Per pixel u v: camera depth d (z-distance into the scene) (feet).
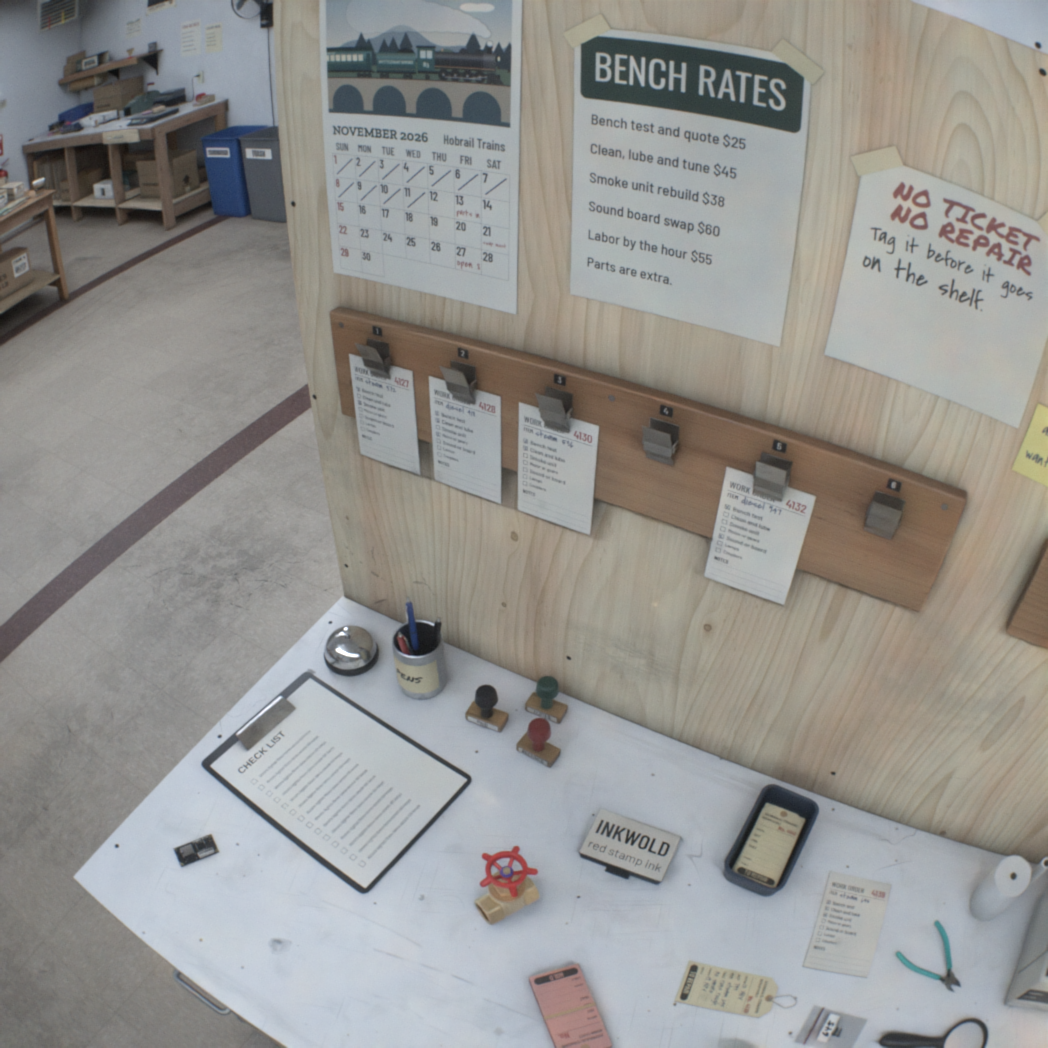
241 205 18.117
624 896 3.106
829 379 2.367
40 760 6.756
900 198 1.918
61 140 17.882
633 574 3.257
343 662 3.943
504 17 2.146
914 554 2.467
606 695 3.788
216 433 11.011
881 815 3.329
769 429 2.524
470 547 3.659
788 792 3.338
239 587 8.700
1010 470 2.184
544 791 3.509
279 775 3.519
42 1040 4.309
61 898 5.619
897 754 3.077
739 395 2.565
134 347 13.173
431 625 3.855
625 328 2.635
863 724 3.084
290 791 3.456
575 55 2.133
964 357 2.079
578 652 3.707
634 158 2.259
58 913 5.486
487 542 3.583
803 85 1.864
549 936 2.970
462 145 2.507
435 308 2.977
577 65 2.151
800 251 2.180
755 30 1.829
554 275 2.649
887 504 2.419
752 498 2.678
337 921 2.993
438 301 2.951
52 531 9.385
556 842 3.310
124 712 7.317
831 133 1.916
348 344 3.209
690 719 3.592
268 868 3.163
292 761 3.581
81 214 19.879
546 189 2.470
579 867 3.216
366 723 3.763
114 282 15.665
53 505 9.792
